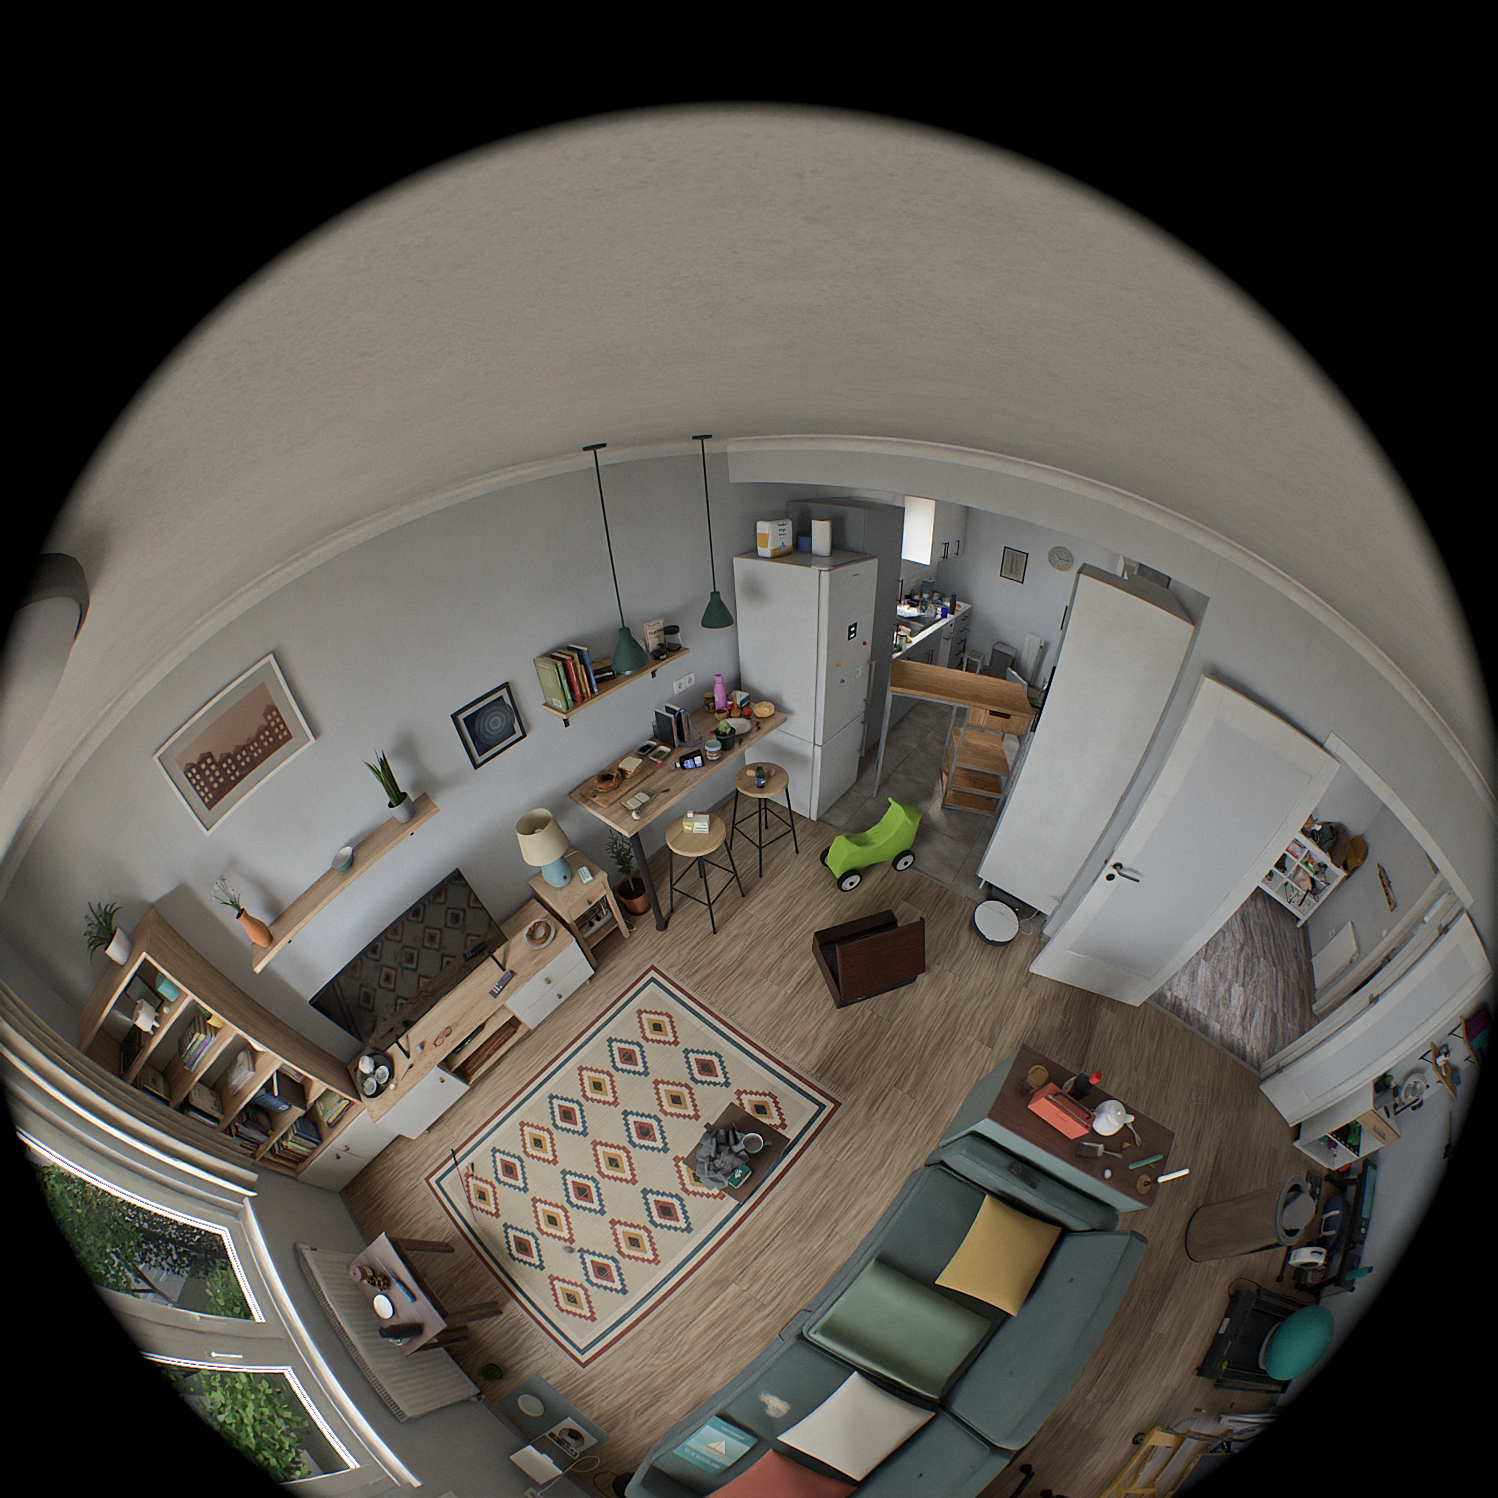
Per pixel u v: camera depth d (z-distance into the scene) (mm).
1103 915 2028
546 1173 1971
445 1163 1949
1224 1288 856
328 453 212
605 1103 2241
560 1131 2130
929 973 2646
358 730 1394
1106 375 141
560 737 2251
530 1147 2061
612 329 185
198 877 967
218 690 827
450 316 90
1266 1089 1571
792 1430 819
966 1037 2359
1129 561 2361
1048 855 2480
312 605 1000
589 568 1854
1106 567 3359
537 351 194
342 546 963
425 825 1845
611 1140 2106
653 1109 2220
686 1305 1536
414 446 365
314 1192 1450
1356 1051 865
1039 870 2588
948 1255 1311
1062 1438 631
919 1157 1959
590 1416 1062
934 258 71
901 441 1394
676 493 1932
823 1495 552
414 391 179
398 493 757
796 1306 1515
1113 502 1042
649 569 2108
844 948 2272
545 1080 2321
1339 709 690
